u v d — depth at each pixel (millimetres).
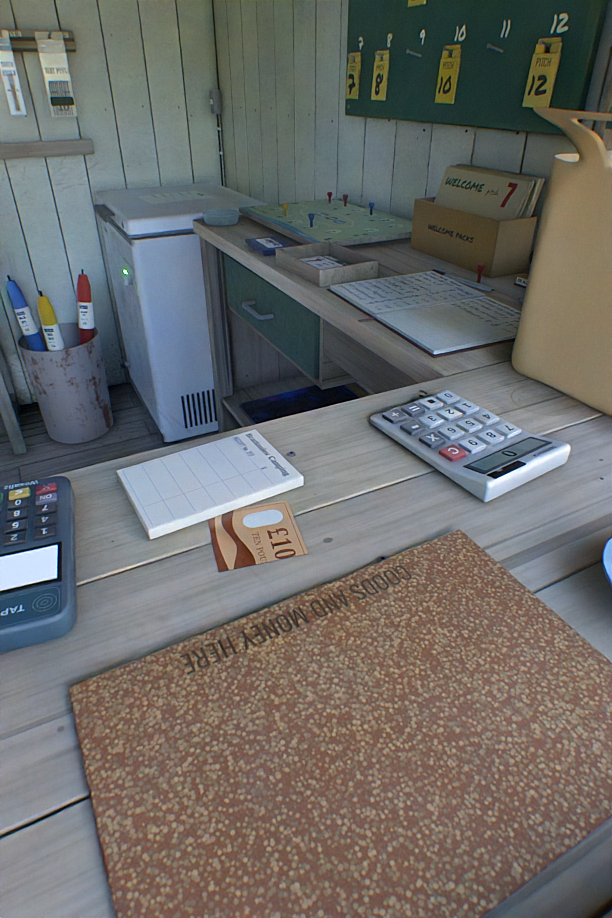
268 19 1724
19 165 2041
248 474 499
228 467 509
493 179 1035
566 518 464
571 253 588
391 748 300
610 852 261
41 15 1863
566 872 255
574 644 355
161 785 284
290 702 323
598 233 556
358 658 348
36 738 309
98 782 286
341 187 1593
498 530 452
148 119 2153
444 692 328
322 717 315
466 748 300
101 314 2437
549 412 611
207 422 2195
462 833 265
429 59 1140
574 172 553
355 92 1353
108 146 2137
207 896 245
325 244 1132
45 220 2165
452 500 485
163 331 1935
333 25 1435
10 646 350
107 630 371
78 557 428
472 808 275
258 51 1835
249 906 242
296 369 1811
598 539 442
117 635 368
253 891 246
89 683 333
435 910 240
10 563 391
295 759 295
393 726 310
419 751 299
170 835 265
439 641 358
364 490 497
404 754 297
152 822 270
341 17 1395
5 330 2295
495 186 1031
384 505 480
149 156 2218
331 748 300
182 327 1959
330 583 400
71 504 455
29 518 432
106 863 255
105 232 2182
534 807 275
